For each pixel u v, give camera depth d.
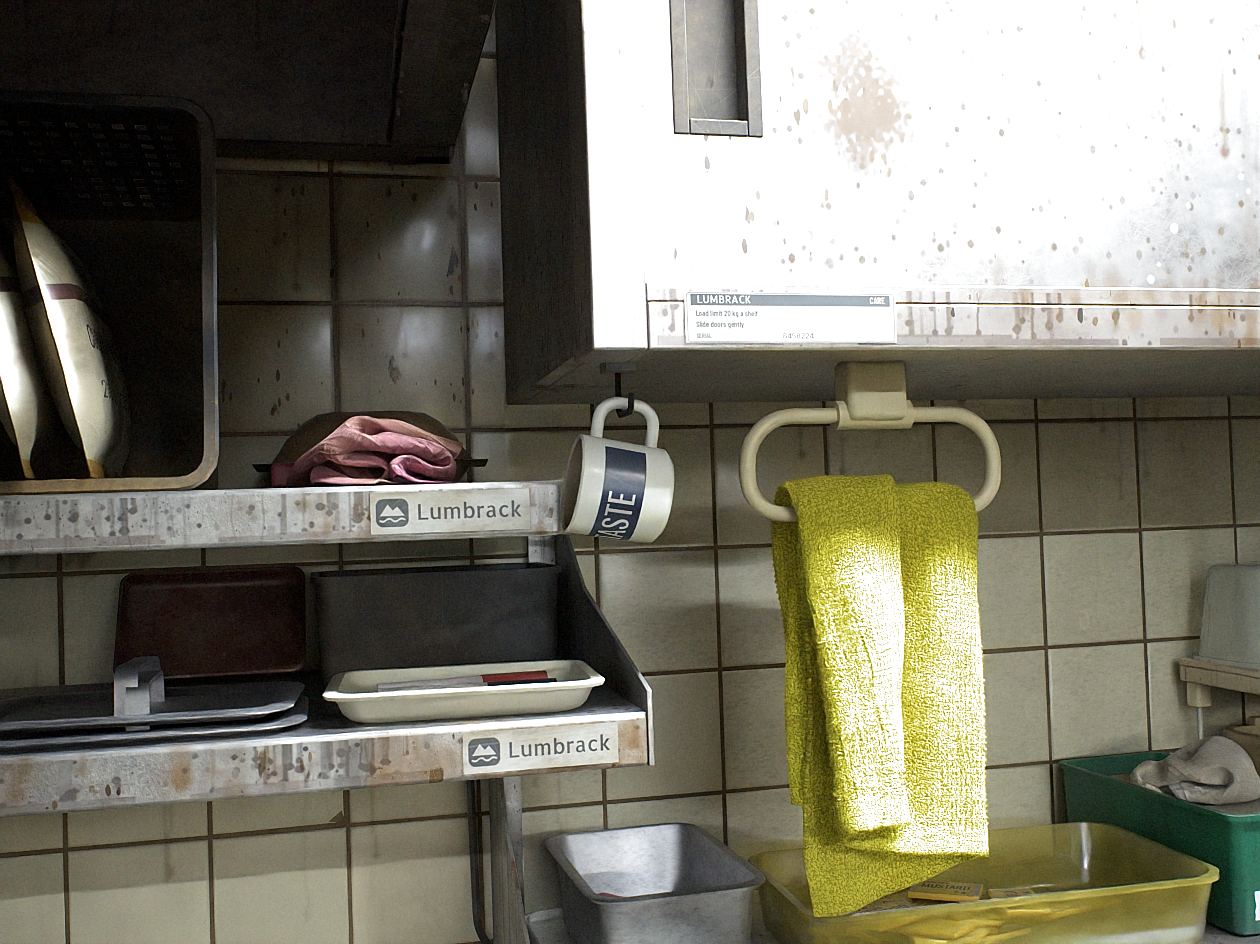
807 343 0.656
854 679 0.682
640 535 0.677
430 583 0.826
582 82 0.635
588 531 0.673
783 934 0.845
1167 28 0.751
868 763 0.671
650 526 0.672
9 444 0.758
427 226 0.960
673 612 0.994
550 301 0.749
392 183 0.955
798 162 0.691
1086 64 0.736
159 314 0.788
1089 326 0.696
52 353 0.629
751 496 0.714
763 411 1.019
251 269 0.928
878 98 0.702
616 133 0.635
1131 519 1.096
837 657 0.687
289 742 0.634
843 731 0.674
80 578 0.891
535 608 0.844
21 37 0.886
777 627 1.014
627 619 0.985
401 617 0.821
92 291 0.696
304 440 0.844
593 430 0.684
